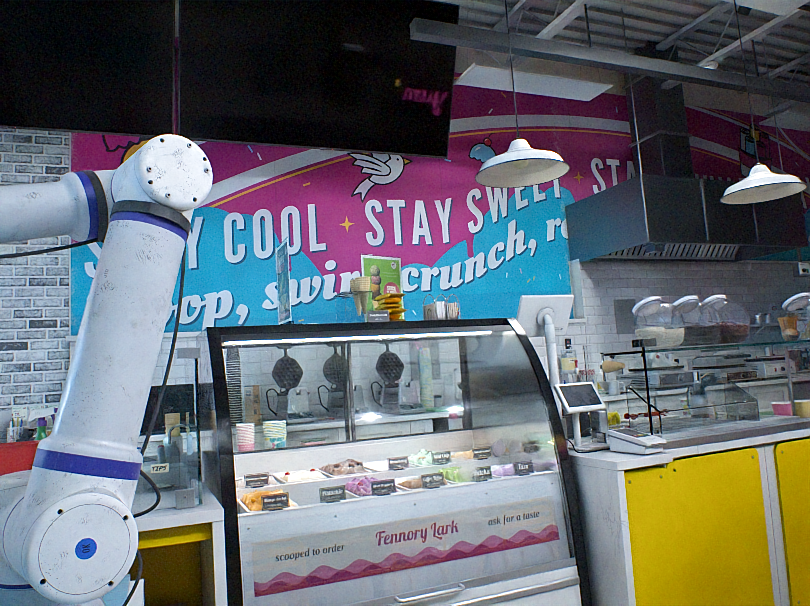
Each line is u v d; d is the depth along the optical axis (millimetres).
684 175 5523
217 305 4356
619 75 6023
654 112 5524
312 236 4673
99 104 3708
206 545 1803
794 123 5843
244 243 4480
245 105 4015
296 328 2309
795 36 5640
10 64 3498
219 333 2176
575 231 5441
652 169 5560
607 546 2173
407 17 4280
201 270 4346
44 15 3508
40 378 3899
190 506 1691
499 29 5111
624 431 2354
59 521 903
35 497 936
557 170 2556
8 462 1970
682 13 5157
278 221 4592
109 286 1036
